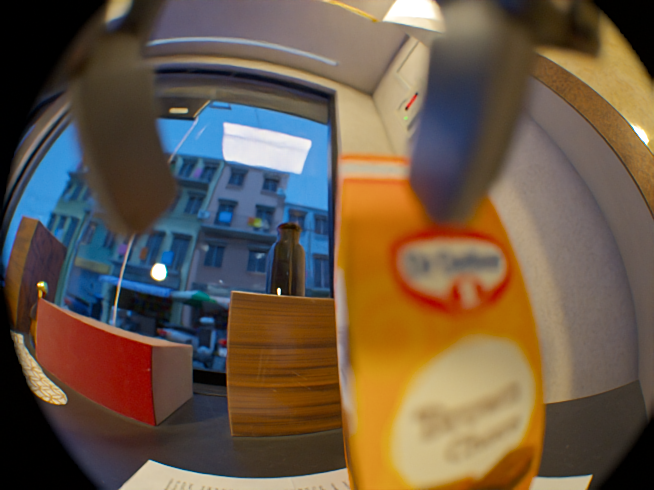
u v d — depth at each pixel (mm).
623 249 139
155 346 146
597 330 190
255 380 185
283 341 220
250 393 175
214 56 899
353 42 1042
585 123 99
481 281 50
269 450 127
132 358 117
